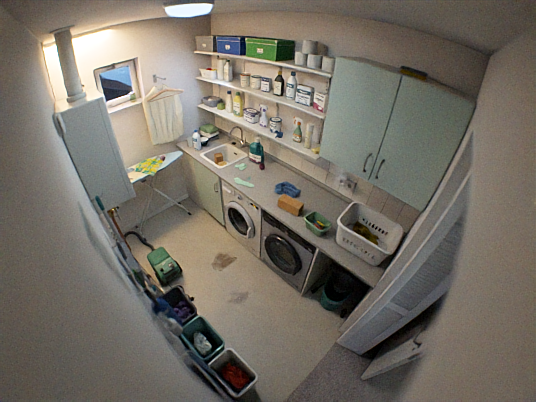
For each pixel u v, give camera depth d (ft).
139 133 7.775
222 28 7.040
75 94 3.152
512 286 0.308
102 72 5.940
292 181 7.622
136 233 9.156
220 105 8.331
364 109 4.184
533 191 0.371
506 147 0.721
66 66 2.759
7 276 0.281
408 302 3.893
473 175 1.236
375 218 5.737
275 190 7.162
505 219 0.494
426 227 3.351
